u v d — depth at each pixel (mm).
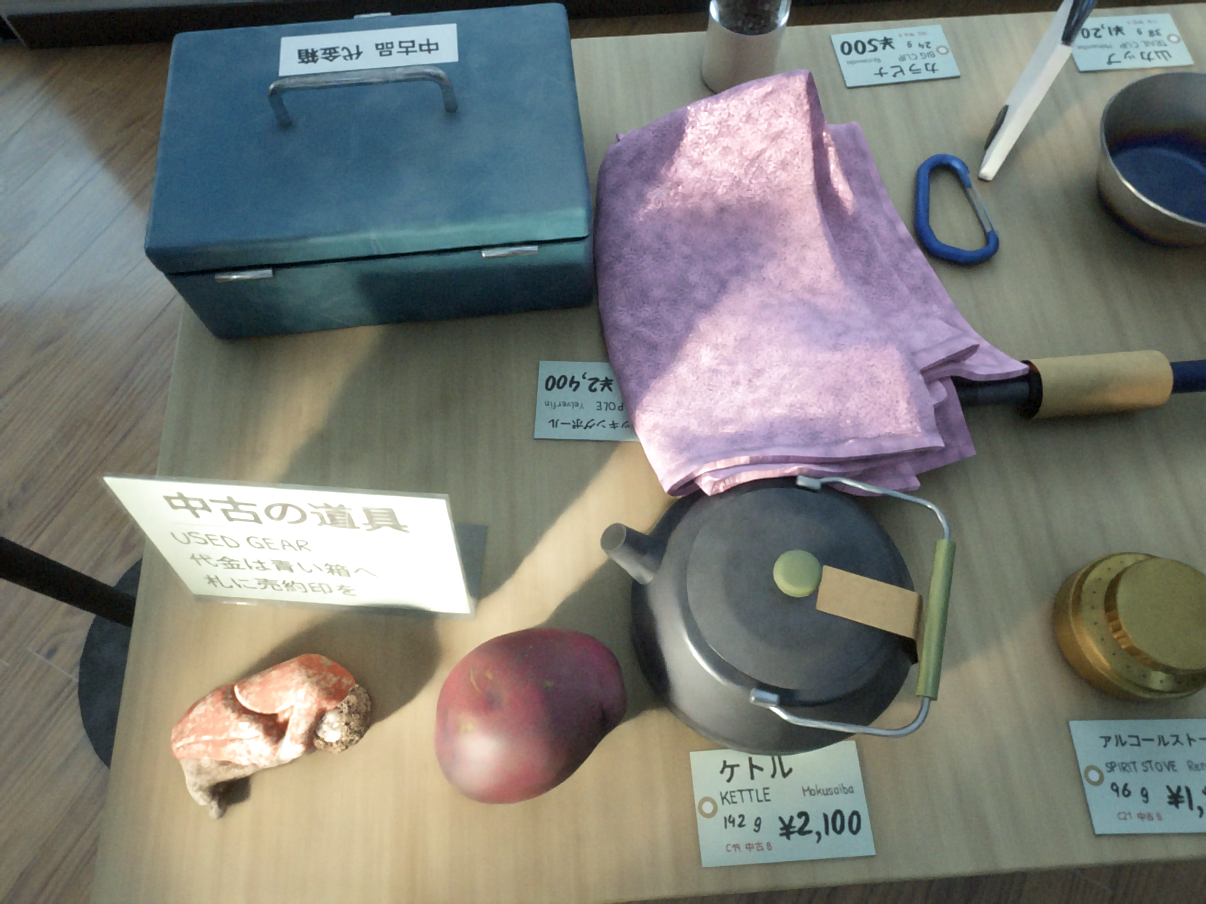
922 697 324
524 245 425
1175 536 427
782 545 353
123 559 1179
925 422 392
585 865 369
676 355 443
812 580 331
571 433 453
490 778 328
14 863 1025
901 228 502
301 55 455
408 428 457
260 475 447
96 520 1203
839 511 363
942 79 556
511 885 367
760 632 339
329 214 411
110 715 1079
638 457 448
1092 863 368
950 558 343
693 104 463
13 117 1519
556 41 457
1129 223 493
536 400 463
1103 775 381
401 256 427
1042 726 391
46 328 1336
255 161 425
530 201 413
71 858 1026
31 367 1307
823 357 406
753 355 426
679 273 456
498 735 326
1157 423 453
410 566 376
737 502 365
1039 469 443
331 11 1554
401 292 453
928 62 561
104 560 1179
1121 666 373
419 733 393
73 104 1530
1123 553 396
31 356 1315
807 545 353
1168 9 580
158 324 1336
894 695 362
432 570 377
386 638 411
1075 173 523
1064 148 531
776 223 469
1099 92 550
